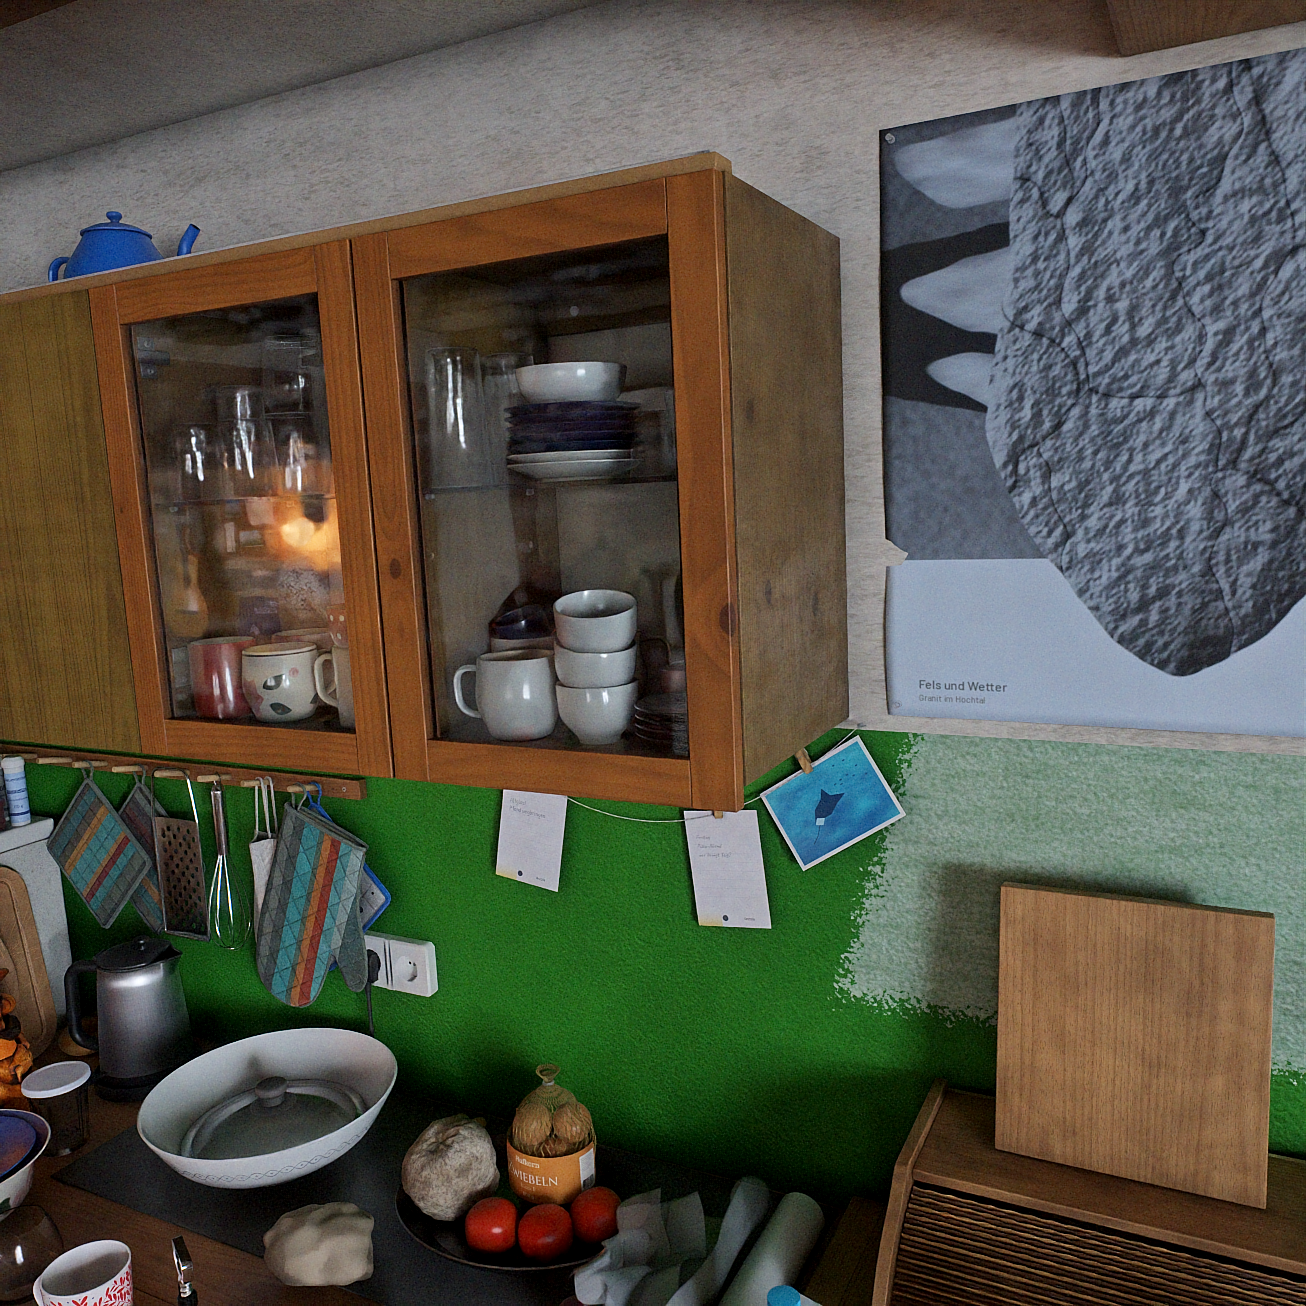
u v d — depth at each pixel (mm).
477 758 1121
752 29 1216
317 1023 1778
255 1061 1662
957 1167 1134
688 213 929
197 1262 1343
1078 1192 1085
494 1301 1251
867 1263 1245
